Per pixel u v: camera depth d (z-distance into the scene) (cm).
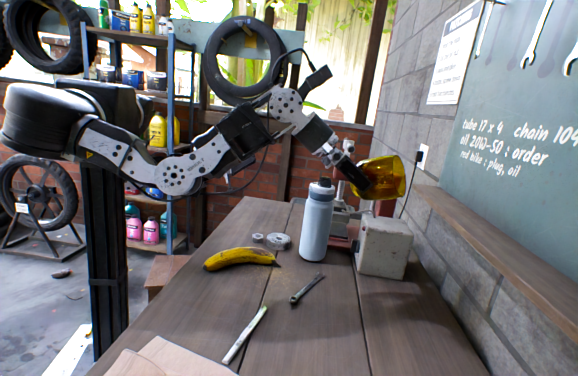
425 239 88.8
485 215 57.0
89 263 66.4
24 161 189.7
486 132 61.0
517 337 47.2
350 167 47.9
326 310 59.0
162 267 160.2
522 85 52.0
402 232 69.9
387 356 49.6
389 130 157.7
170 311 53.4
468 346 54.2
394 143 143.1
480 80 66.5
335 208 86.4
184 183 44.0
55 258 196.9
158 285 145.5
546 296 32.5
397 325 57.2
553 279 36.6
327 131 49.8
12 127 41.7
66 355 83.2
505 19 60.6
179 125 199.7
